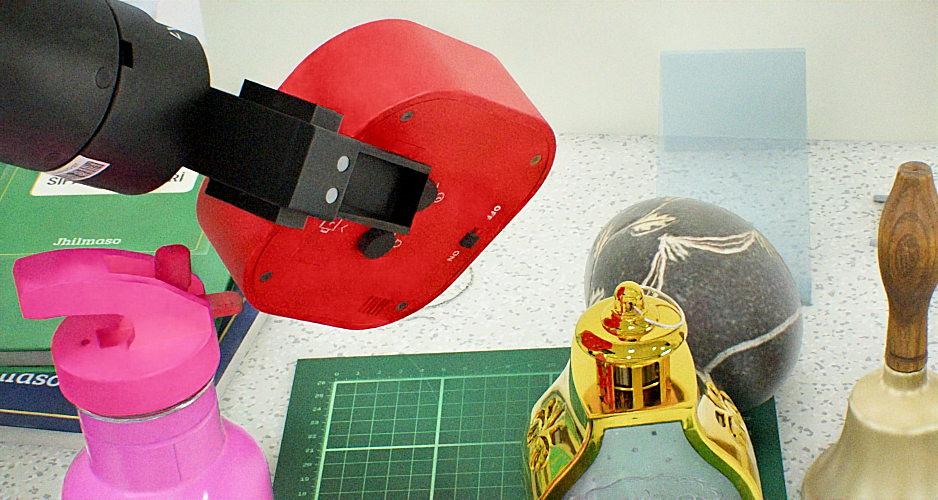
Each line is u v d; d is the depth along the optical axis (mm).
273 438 938
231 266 719
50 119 597
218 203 717
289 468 913
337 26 1142
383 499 890
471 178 742
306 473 909
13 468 935
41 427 940
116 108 611
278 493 899
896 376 825
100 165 623
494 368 963
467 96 703
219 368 967
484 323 1000
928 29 1074
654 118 1135
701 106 1125
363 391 956
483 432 923
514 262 1042
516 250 1051
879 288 996
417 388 955
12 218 1066
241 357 989
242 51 1163
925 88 1093
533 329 992
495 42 1128
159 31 631
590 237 1056
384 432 929
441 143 715
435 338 993
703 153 1116
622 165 1113
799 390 935
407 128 698
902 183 781
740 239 884
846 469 846
